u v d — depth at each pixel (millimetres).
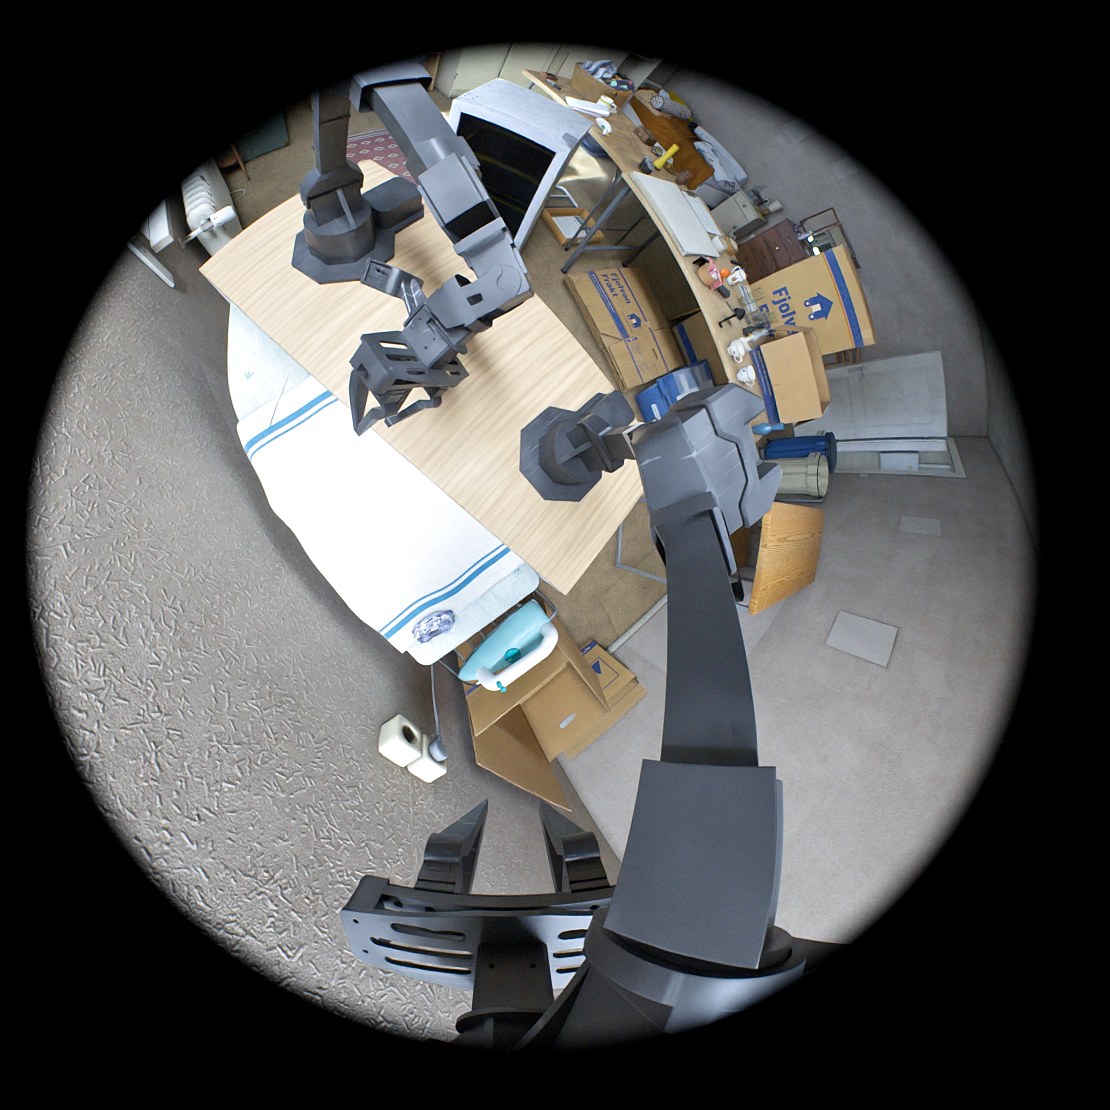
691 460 104
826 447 1785
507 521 523
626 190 687
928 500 1027
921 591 777
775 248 1460
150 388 176
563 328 495
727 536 108
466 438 465
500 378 467
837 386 2019
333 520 450
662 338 1605
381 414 206
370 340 156
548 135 389
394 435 416
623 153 606
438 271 378
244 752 154
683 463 107
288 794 165
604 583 1828
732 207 1445
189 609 179
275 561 384
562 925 53
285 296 283
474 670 580
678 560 89
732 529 156
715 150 908
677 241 743
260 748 174
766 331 926
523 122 346
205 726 133
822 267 661
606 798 1061
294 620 354
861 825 364
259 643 260
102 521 95
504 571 605
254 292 254
